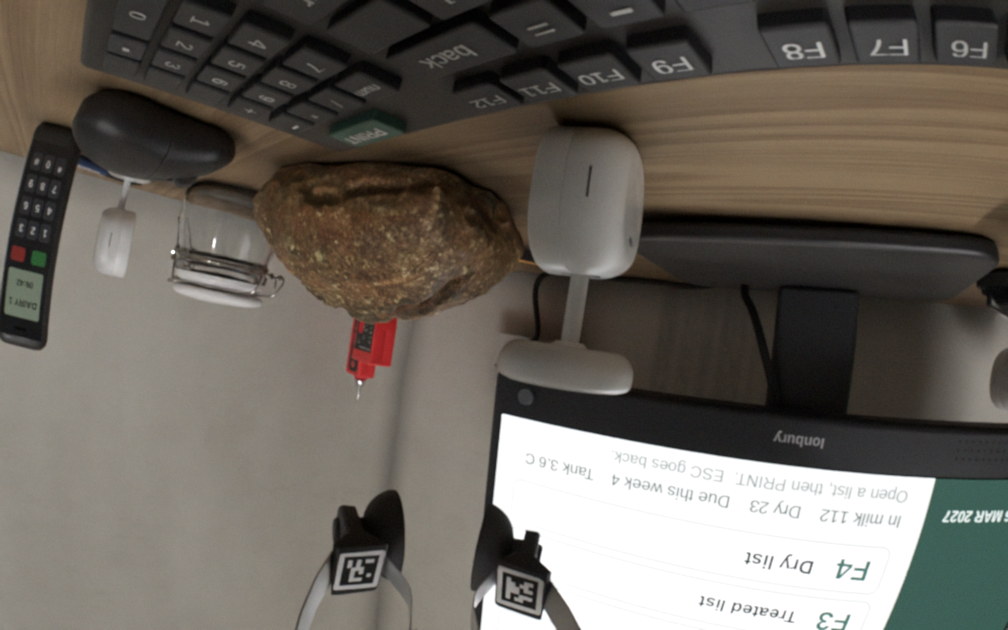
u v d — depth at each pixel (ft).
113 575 1.463
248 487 2.111
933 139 0.434
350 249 0.902
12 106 0.655
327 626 2.418
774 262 1.004
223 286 1.325
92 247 1.514
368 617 2.662
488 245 0.997
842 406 1.094
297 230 0.938
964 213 0.591
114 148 0.638
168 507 1.764
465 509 2.449
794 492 0.973
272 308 2.224
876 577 0.816
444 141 0.803
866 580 0.829
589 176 0.588
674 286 1.831
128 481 1.618
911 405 1.366
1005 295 0.769
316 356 2.425
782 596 0.936
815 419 0.979
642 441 1.194
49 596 1.126
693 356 1.919
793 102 0.472
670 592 1.090
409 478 2.721
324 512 2.457
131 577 1.539
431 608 2.468
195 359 1.919
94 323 1.534
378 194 0.889
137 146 0.662
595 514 1.231
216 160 0.820
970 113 0.352
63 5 0.349
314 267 0.956
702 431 1.117
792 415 1.012
